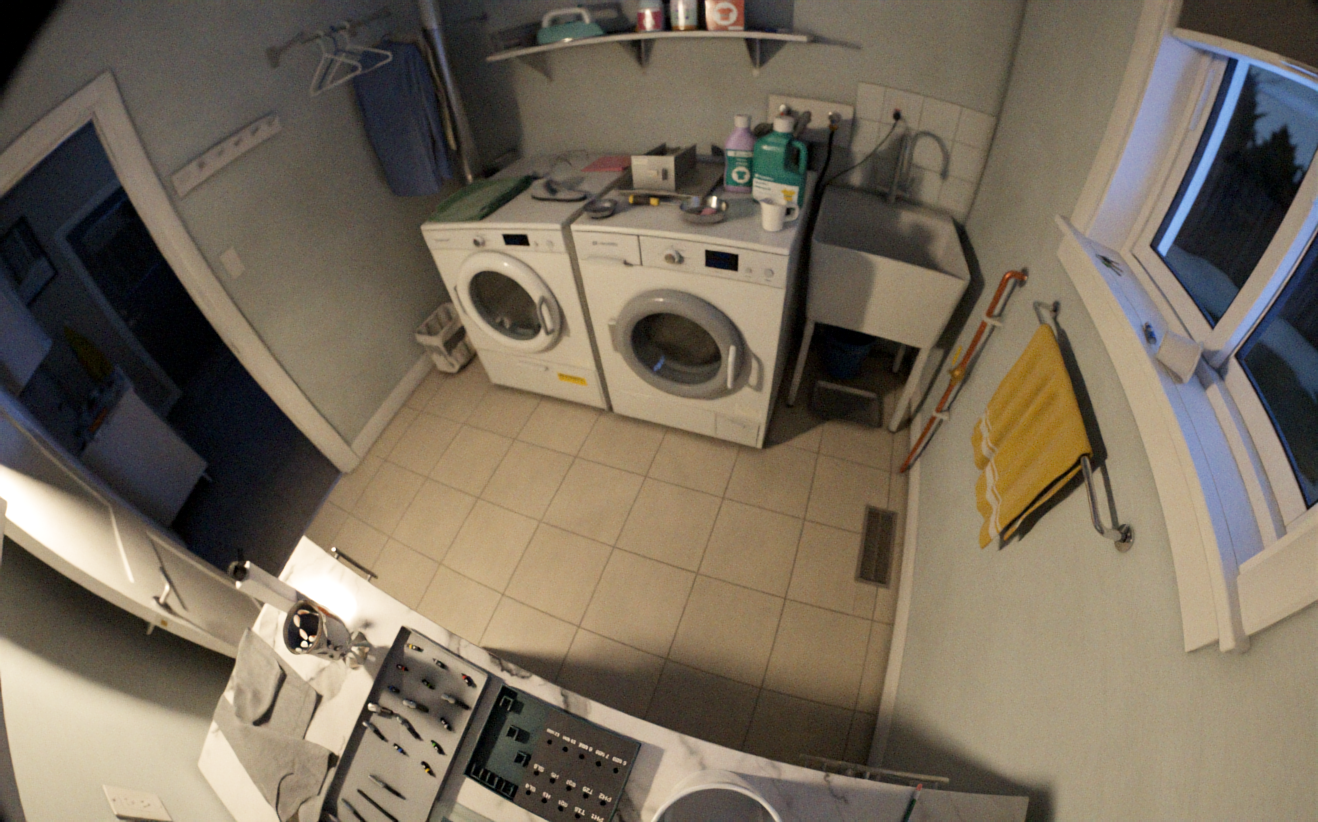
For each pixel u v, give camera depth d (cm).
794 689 134.1
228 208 91.8
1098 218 60.3
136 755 26.5
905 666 122.8
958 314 153.4
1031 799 44.5
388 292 186.4
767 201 114.1
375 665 57.8
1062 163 71.9
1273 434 26.5
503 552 166.1
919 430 181.7
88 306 132.4
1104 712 38.7
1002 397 88.9
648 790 49.1
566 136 178.0
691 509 175.2
